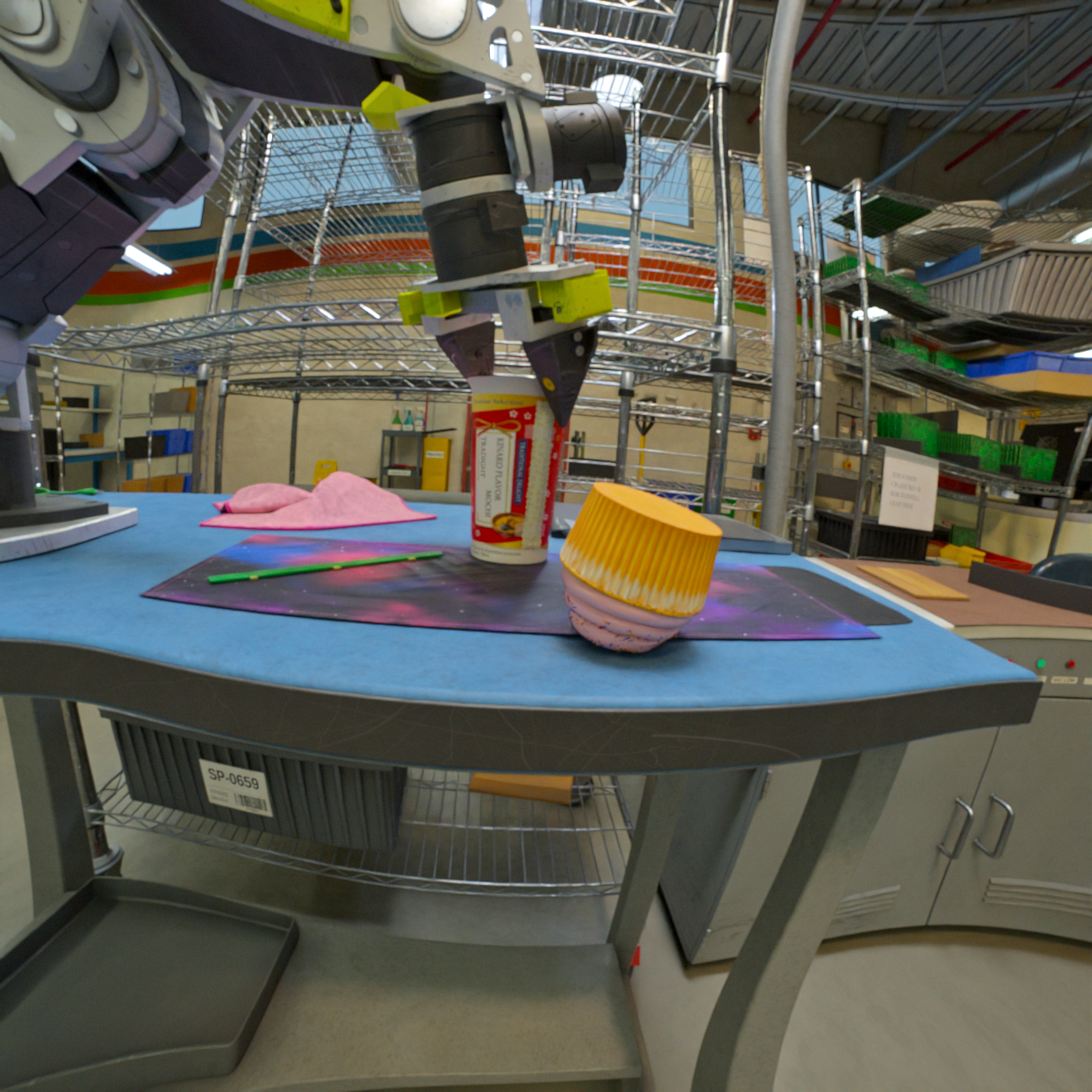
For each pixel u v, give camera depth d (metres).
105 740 1.277
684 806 1.000
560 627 0.240
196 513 0.451
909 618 0.285
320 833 0.804
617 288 5.198
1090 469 1.694
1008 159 5.071
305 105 0.267
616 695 0.181
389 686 0.174
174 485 4.406
